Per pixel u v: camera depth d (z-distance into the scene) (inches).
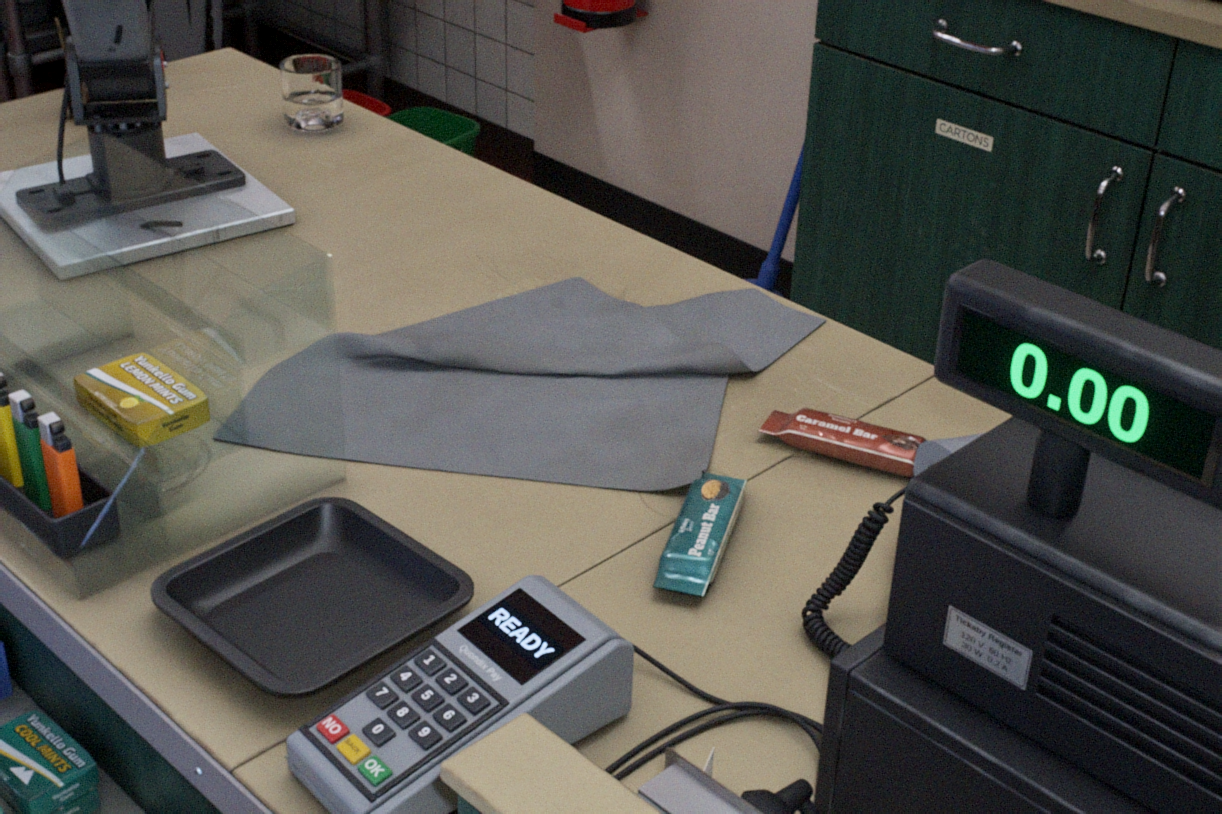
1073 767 29.64
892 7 98.11
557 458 45.91
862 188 104.52
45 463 41.31
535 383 49.36
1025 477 30.52
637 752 35.91
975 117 96.55
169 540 42.22
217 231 56.88
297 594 40.26
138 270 55.19
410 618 39.58
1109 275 93.72
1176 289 90.96
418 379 49.38
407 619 39.55
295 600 40.06
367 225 58.70
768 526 43.47
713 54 129.30
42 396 48.11
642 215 141.49
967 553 29.56
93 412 42.69
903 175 101.82
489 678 35.25
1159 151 89.68
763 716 37.12
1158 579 27.93
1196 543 28.86
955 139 98.10
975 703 30.70
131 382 42.86
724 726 36.80
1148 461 27.23
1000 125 95.50
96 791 45.68
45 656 47.66
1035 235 96.37
